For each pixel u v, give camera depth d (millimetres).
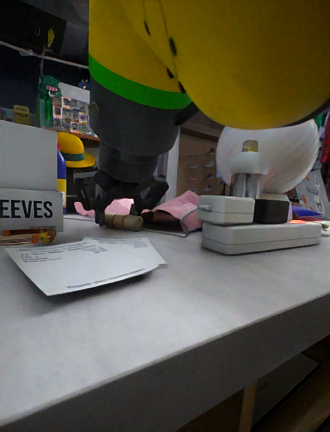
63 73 5029
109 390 70
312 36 51
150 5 78
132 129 201
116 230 351
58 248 202
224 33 54
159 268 180
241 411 182
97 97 195
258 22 50
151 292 134
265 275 179
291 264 217
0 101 4524
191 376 90
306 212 637
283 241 278
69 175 577
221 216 222
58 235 285
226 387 104
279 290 150
